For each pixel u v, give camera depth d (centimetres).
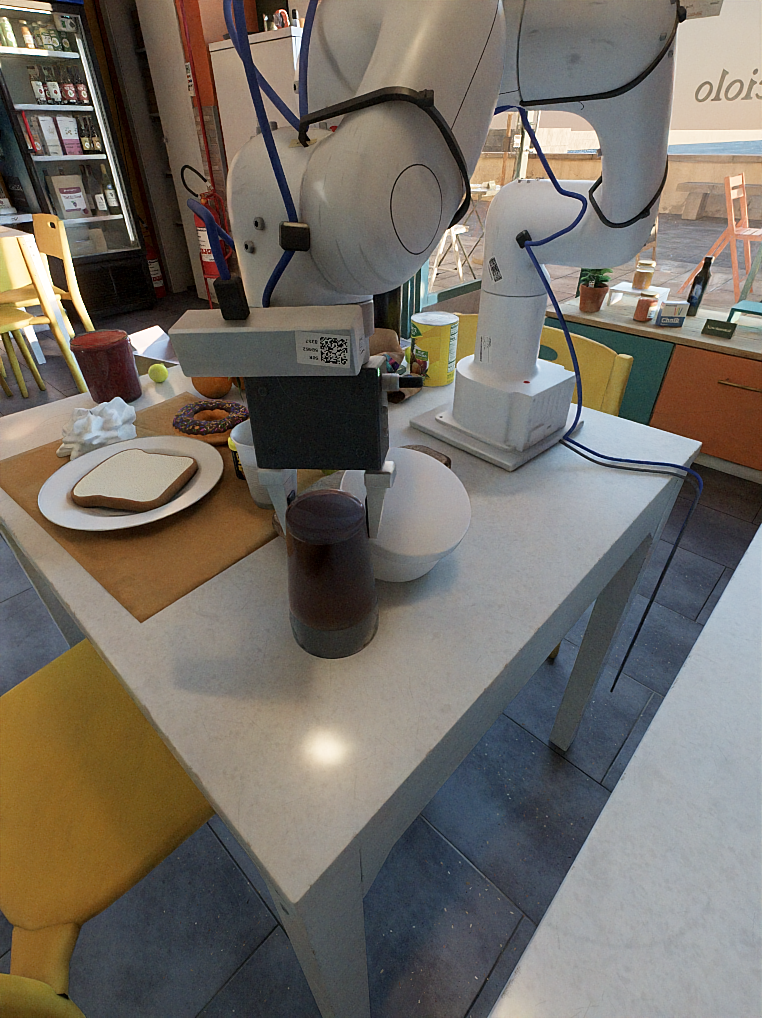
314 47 27.2
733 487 191.6
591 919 26.7
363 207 22.9
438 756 35.9
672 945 25.8
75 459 62.0
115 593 46.3
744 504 182.8
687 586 150.1
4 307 241.0
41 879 54.1
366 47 25.1
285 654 40.6
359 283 25.7
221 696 37.6
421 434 70.3
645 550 74.9
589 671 93.9
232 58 283.6
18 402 261.4
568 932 26.3
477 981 80.6
